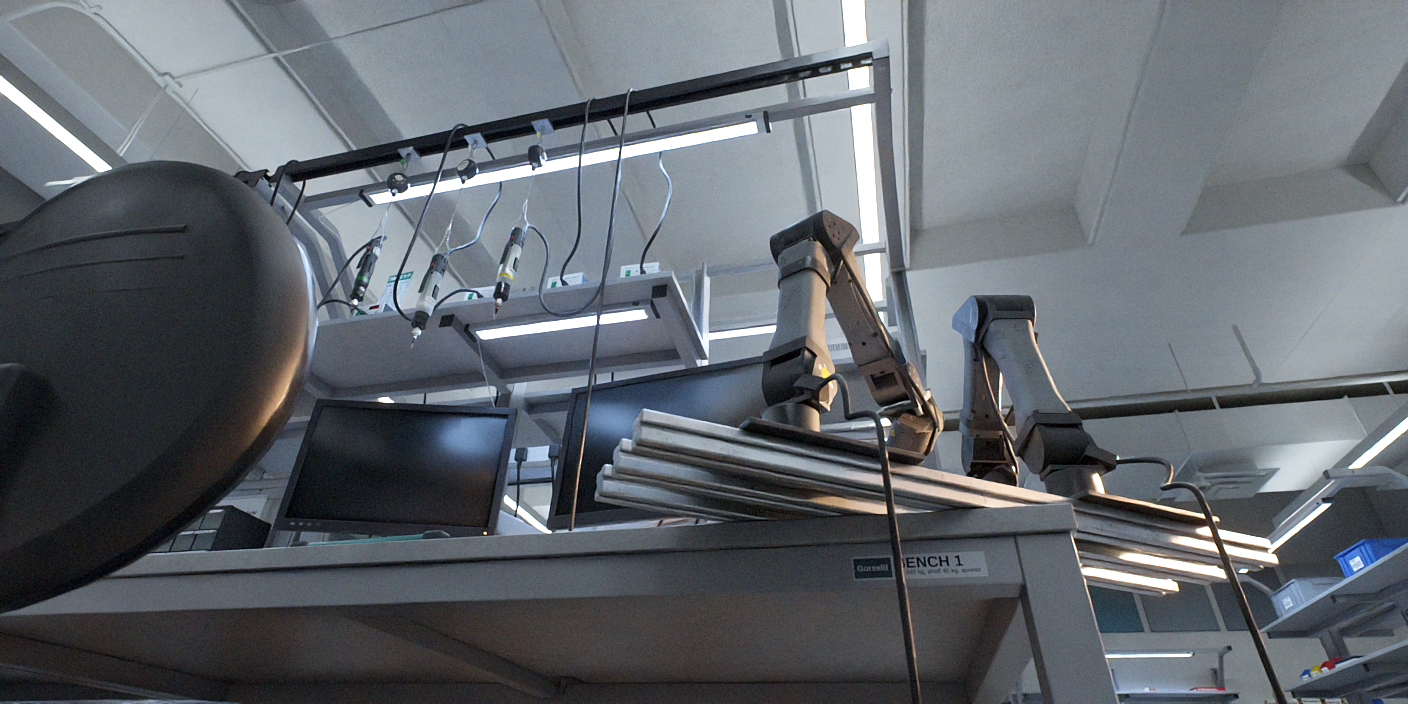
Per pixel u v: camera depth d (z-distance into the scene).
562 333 1.902
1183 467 5.969
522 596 0.779
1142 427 5.928
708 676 1.402
